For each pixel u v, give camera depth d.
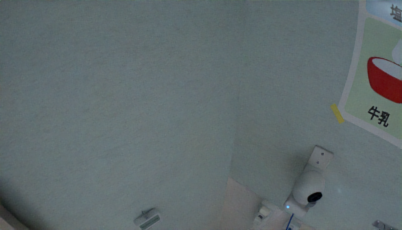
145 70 0.259
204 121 0.427
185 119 0.373
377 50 0.184
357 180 0.284
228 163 0.648
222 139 0.533
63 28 0.139
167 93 0.310
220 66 0.393
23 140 0.132
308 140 0.380
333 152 0.331
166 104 0.318
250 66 0.441
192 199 0.549
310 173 0.272
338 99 0.291
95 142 0.232
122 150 0.277
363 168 0.268
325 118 0.328
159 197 0.406
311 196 0.243
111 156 0.263
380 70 0.192
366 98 0.235
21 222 0.116
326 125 0.331
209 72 0.373
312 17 0.268
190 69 0.329
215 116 0.455
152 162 0.344
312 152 0.369
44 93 0.148
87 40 0.172
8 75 0.096
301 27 0.297
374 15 0.158
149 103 0.288
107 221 0.294
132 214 0.350
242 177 0.639
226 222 0.923
